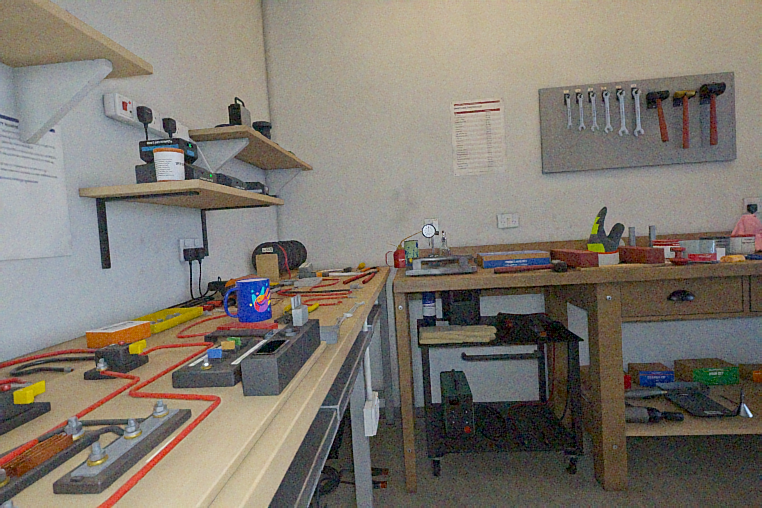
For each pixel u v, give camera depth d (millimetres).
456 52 2146
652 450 1798
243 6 1958
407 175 2196
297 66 2217
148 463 307
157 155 906
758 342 2092
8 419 412
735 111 2051
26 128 783
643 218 2109
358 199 2223
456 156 2170
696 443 1831
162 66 1268
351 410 1135
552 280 1478
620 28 2076
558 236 2148
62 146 883
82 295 913
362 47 2184
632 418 1583
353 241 2236
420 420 2218
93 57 759
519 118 2136
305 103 2223
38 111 780
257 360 460
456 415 1747
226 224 1641
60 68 772
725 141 2042
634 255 1560
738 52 2037
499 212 2166
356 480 1143
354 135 2209
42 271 818
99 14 1015
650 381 1930
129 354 587
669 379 1917
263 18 2220
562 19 2097
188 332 871
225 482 315
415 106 2176
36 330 798
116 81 1061
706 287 1492
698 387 1880
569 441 1670
